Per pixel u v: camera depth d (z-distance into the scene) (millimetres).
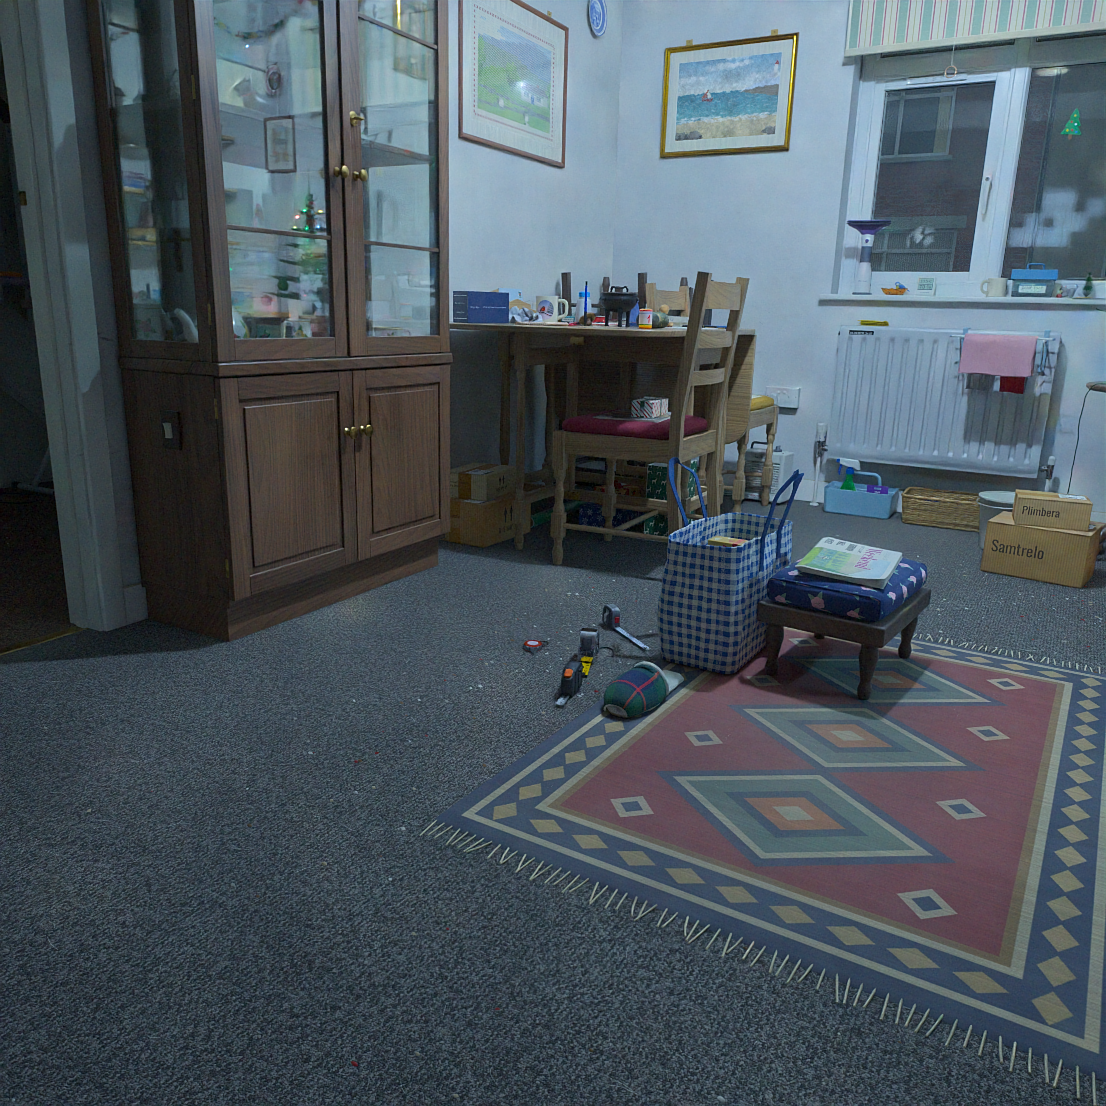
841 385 3806
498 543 3194
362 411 2426
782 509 3887
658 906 1260
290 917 1220
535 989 1103
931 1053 1023
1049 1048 1028
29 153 1972
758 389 4092
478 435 3550
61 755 1634
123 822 1430
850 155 3788
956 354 3567
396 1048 1009
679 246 4129
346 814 1470
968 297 3573
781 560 2245
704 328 2979
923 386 3651
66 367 2087
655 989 1108
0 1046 997
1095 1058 1016
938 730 1819
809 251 3858
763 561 2091
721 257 4046
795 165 3812
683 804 1518
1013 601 2692
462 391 3414
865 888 1308
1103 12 3155
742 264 4008
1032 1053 1025
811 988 1117
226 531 2104
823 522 3662
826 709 1902
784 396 4010
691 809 1504
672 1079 979
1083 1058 1015
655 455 2716
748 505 3950
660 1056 1008
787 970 1147
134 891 1264
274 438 2175
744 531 2374
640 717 1840
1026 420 3497
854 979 1128
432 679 2012
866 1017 1073
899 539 3414
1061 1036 1046
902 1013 1081
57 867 1313
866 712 1893
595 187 4054
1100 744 1777
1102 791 1598
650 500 3254
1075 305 3431
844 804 1532
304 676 2009
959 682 2064
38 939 1165
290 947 1163
